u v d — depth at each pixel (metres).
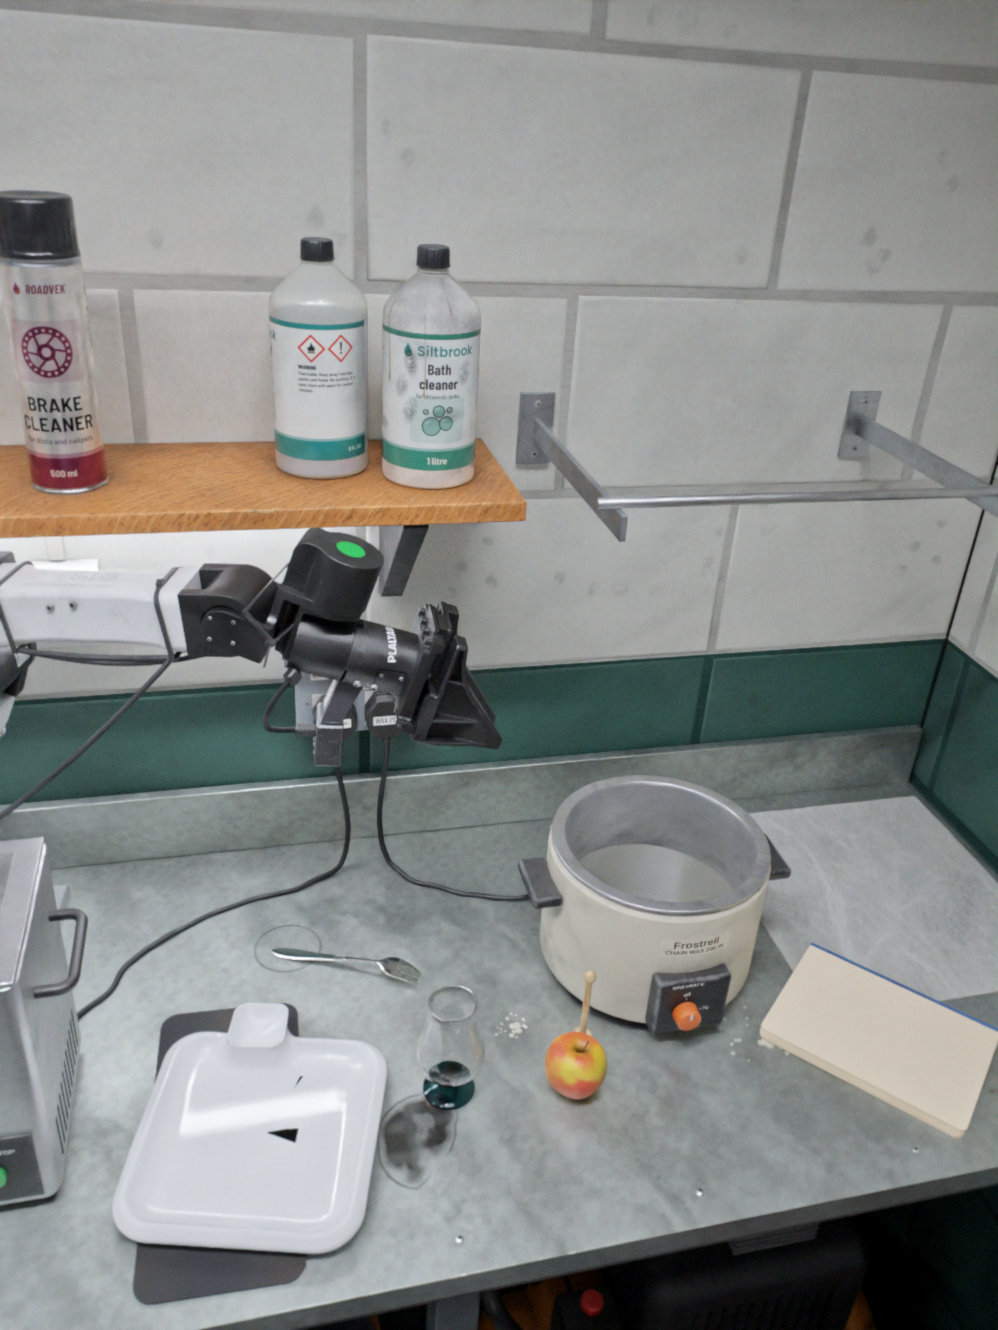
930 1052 1.106
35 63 0.924
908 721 1.537
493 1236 0.916
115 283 1.022
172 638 0.894
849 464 1.308
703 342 1.189
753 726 1.471
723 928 1.065
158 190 0.992
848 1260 1.313
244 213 1.019
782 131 1.101
